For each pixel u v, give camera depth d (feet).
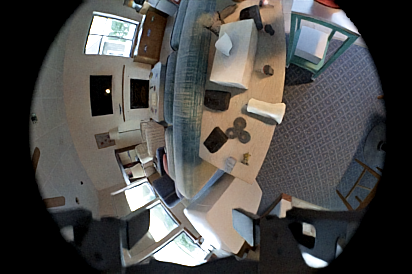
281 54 0.642
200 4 0.795
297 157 2.411
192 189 2.064
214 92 1.167
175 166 1.956
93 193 4.482
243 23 0.565
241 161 1.144
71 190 1.884
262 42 0.717
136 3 2.854
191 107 1.405
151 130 6.285
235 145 1.224
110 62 4.714
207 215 1.648
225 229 1.617
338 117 1.321
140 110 7.762
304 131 2.182
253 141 1.056
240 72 0.744
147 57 6.107
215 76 0.915
